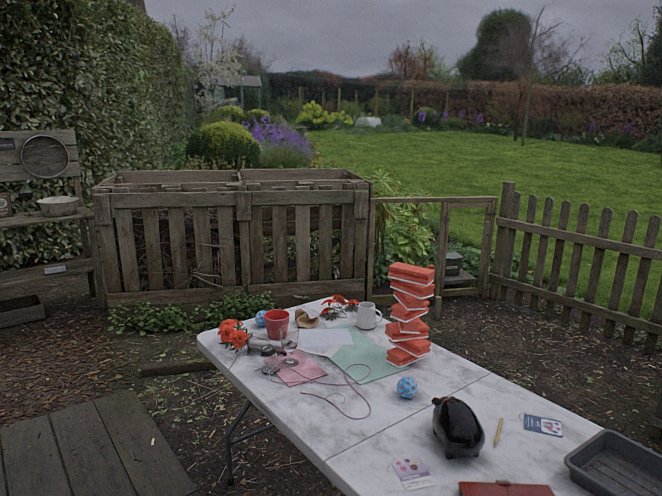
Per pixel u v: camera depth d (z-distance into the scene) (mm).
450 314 3978
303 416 1452
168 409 2675
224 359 1773
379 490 1172
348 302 2219
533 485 1156
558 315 3969
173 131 11812
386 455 1292
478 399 1547
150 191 3412
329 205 3722
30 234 5113
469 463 1265
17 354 3232
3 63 4521
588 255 5528
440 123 23542
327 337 1941
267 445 2411
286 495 2094
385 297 4075
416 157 13071
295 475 2212
